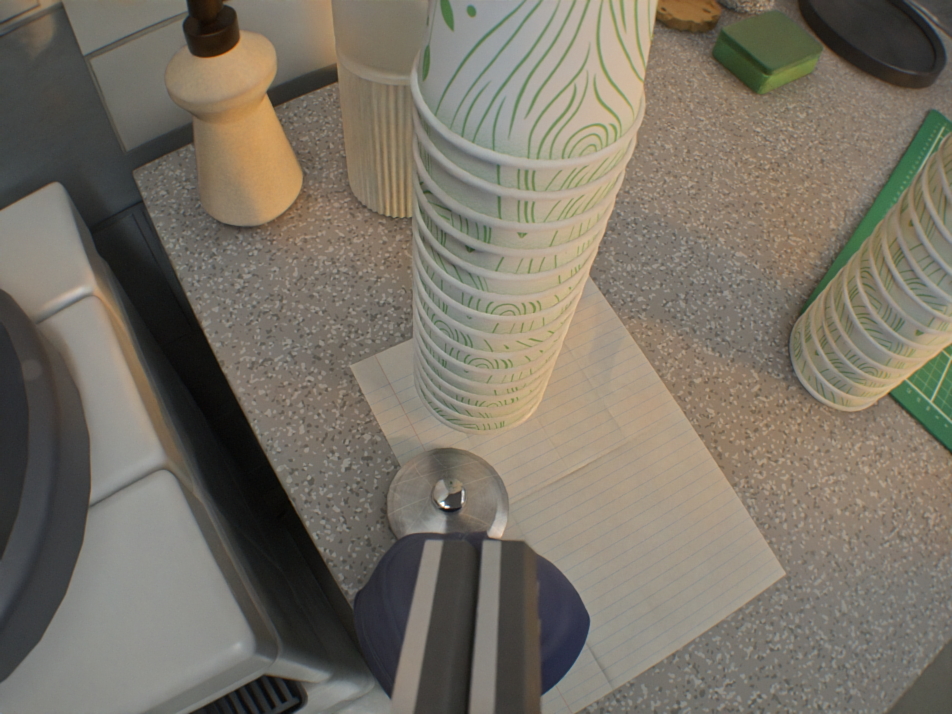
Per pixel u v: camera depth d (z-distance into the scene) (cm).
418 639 9.5
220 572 31.4
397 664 25.4
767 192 52.0
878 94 60.1
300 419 41.0
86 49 40.2
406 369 42.9
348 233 47.3
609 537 39.0
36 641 28.0
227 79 36.0
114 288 46.3
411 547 20.3
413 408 41.8
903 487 41.3
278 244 46.5
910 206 30.5
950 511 40.7
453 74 19.8
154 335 69.3
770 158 53.8
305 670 47.0
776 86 57.7
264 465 111.1
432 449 40.2
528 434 41.5
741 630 36.8
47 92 40.8
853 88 59.9
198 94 35.9
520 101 19.3
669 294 46.8
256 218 45.3
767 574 38.4
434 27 19.5
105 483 32.3
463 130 21.0
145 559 30.7
